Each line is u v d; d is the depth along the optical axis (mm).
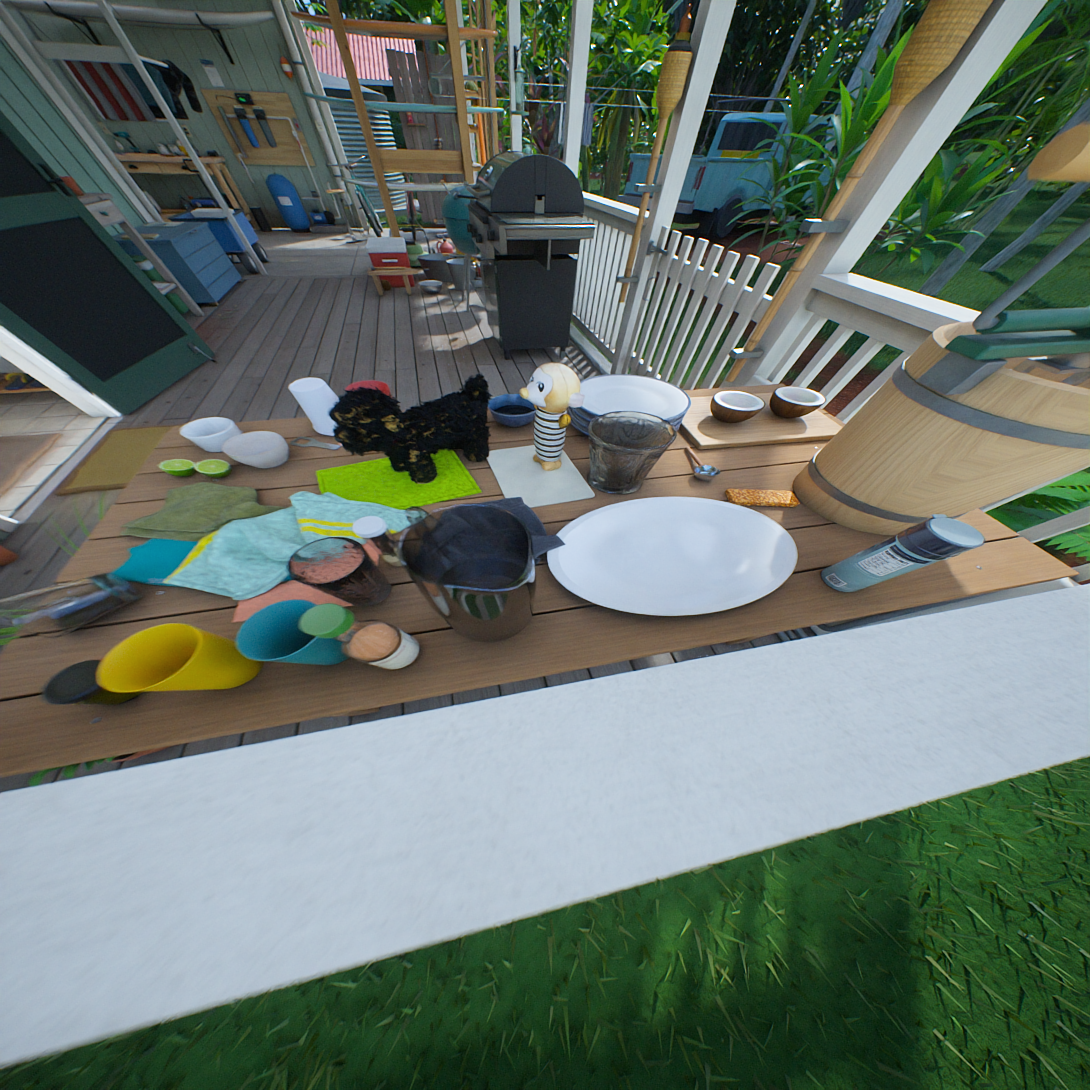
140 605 460
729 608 452
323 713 381
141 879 165
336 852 173
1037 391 342
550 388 485
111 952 150
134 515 566
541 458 644
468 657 425
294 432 732
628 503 579
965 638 258
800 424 773
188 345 2334
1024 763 206
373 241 3597
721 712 220
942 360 373
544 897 165
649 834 181
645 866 173
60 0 3574
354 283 3864
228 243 3706
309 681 402
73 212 1749
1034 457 388
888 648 252
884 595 500
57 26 3972
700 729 214
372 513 547
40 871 166
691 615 471
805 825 185
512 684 1072
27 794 185
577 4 1843
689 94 1308
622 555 527
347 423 470
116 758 857
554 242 2004
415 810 185
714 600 464
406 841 176
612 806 188
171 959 150
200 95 4542
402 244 3535
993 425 378
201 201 5168
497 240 1762
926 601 496
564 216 1853
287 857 171
